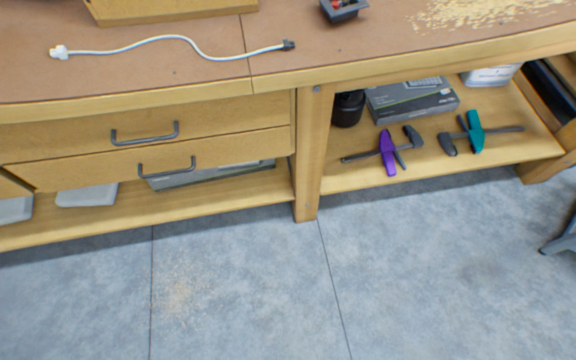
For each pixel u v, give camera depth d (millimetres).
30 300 1277
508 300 1257
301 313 1236
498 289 1274
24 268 1331
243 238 1371
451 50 662
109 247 1362
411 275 1297
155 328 1220
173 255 1342
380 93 1354
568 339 1207
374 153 1256
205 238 1373
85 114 635
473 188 1469
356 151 1279
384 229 1384
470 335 1203
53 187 842
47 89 605
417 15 690
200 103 682
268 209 1430
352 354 1175
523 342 1197
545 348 1192
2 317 1257
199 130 752
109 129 703
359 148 1285
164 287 1286
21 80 613
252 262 1325
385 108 1318
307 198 1202
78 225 1150
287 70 627
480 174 1501
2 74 618
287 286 1280
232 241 1366
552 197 1446
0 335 1232
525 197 1447
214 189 1208
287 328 1213
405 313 1234
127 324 1229
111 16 663
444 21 680
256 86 646
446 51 662
